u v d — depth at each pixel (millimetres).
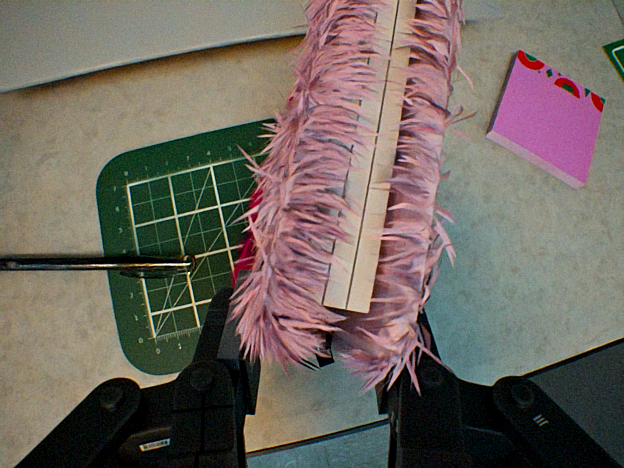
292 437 205
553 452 64
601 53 280
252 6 203
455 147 249
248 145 233
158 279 213
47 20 191
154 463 79
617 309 237
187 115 237
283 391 210
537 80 256
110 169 223
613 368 399
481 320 228
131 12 196
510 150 252
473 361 222
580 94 257
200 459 60
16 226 214
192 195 224
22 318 204
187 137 231
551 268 238
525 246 240
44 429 193
